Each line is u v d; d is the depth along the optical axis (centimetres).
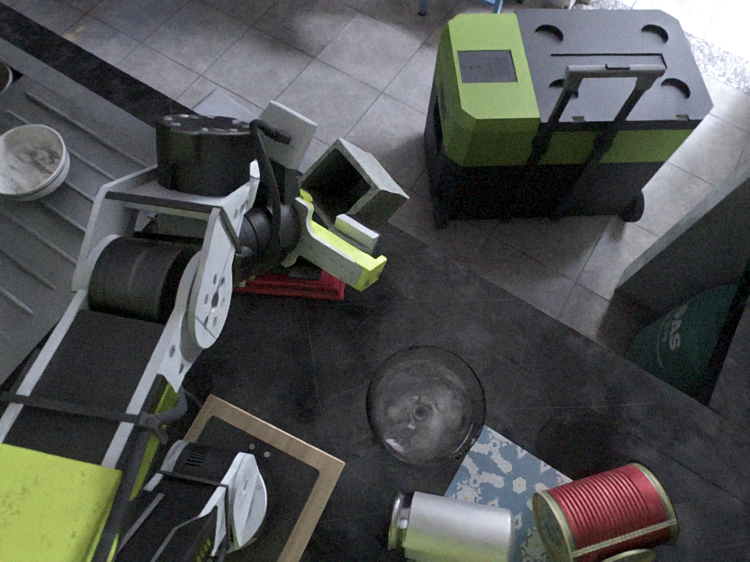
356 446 60.9
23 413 23.4
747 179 101.6
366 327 66.6
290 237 39.7
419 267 70.0
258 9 202.0
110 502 21.2
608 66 103.5
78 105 79.4
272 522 55.2
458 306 67.9
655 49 132.5
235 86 186.7
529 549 56.7
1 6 88.2
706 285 132.6
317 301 67.9
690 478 60.0
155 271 27.3
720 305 111.3
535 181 146.2
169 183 31.5
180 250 28.7
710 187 173.4
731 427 62.3
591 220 167.5
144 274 27.2
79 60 83.4
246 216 36.7
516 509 58.3
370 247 43.6
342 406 62.7
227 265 30.7
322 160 49.2
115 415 22.8
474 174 141.5
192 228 33.1
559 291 157.8
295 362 64.7
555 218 160.0
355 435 61.4
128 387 24.5
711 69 194.2
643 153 136.0
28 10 200.9
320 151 176.2
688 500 59.1
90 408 23.0
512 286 158.2
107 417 22.8
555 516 50.6
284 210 40.1
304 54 193.1
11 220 71.3
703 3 208.4
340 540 57.0
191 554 34.0
